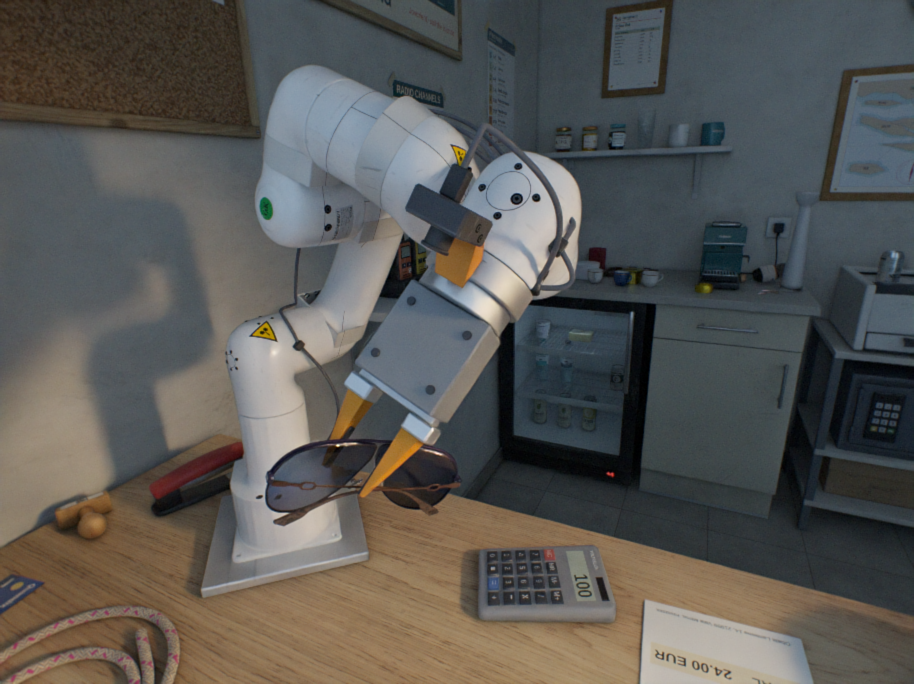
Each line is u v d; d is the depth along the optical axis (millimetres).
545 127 2472
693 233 2327
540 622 540
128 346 808
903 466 1798
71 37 683
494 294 325
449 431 1958
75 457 755
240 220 975
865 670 481
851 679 472
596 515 2126
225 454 776
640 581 591
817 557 1869
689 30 2120
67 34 679
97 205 744
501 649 510
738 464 2009
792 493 2242
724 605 556
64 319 722
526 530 681
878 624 529
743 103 2112
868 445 1854
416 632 531
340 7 1142
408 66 1431
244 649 516
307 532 638
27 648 523
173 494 733
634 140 2323
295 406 618
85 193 728
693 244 2340
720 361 1930
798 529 2016
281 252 1078
